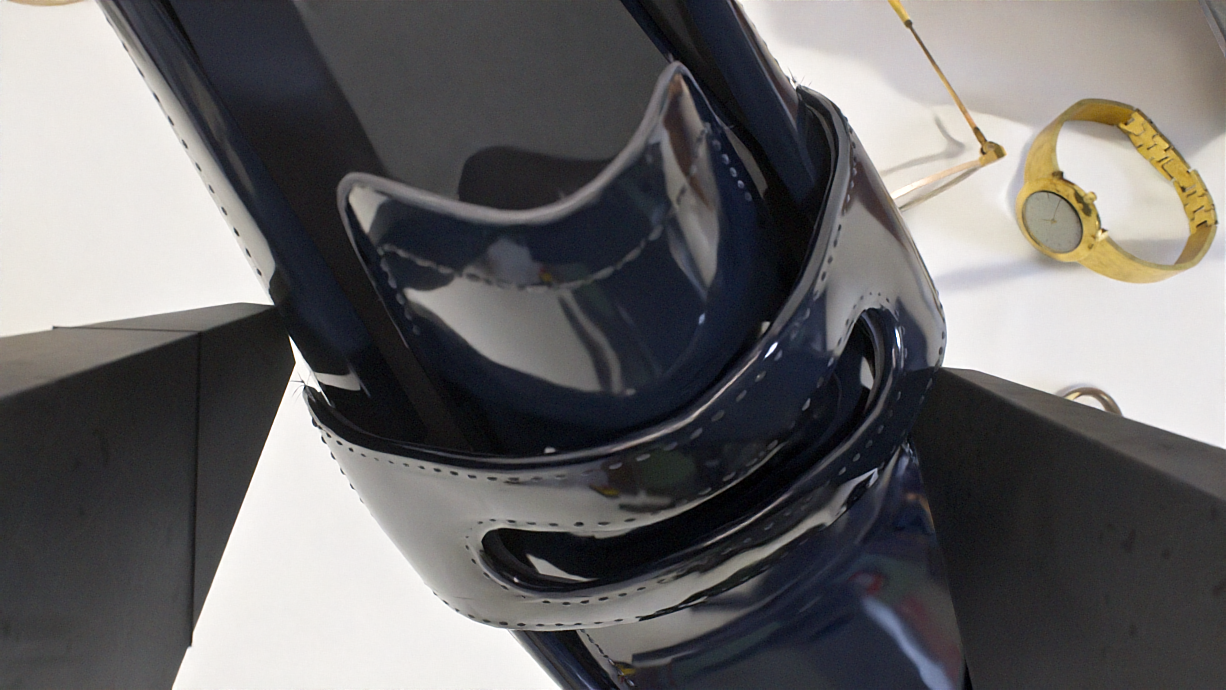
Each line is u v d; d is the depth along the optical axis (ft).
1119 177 0.959
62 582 0.221
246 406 0.336
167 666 0.287
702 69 0.419
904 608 0.430
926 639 0.438
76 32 0.983
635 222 0.221
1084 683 0.251
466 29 0.407
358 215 0.253
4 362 0.223
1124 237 0.947
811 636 0.423
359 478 0.353
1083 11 0.997
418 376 0.471
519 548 0.366
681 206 0.236
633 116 0.445
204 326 0.300
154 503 0.267
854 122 0.969
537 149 0.440
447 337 0.271
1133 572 0.234
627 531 0.320
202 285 0.929
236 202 0.303
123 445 0.245
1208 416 0.911
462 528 0.329
